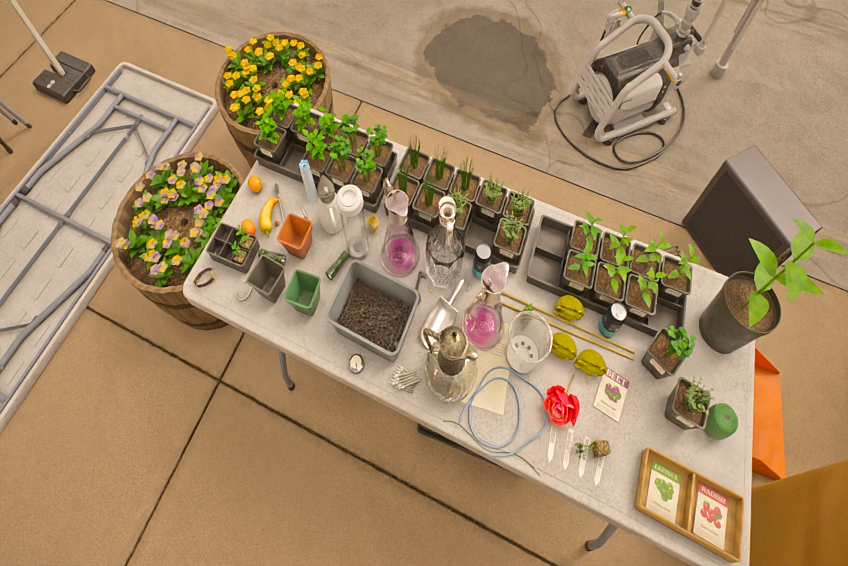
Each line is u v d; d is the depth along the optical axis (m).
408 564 1.843
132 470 1.979
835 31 3.159
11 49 3.027
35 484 1.953
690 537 1.198
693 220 2.426
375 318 1.445
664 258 1.457
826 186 2.622
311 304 1.388
